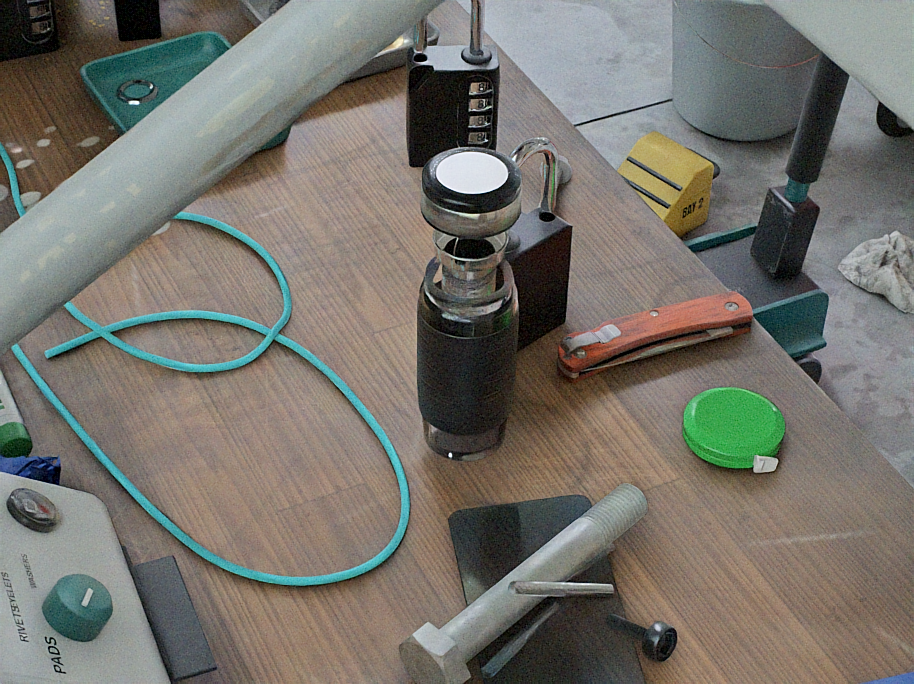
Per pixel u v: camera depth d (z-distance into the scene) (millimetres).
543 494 889
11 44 1163
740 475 902
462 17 1219
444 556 858
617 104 2858
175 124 294
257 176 1080
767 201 2312
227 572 848
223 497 884
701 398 924
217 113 293
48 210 296
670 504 886
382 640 819
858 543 869
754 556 861
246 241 1028
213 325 979
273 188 1072
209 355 961
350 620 827
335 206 1060
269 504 881
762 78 2691
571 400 940
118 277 1008
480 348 852
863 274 2538
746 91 2709
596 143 2777
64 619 681
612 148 2768
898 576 854
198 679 801
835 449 917
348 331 977
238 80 293
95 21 1207
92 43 1187
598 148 2768
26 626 676
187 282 1005
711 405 920
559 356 949
